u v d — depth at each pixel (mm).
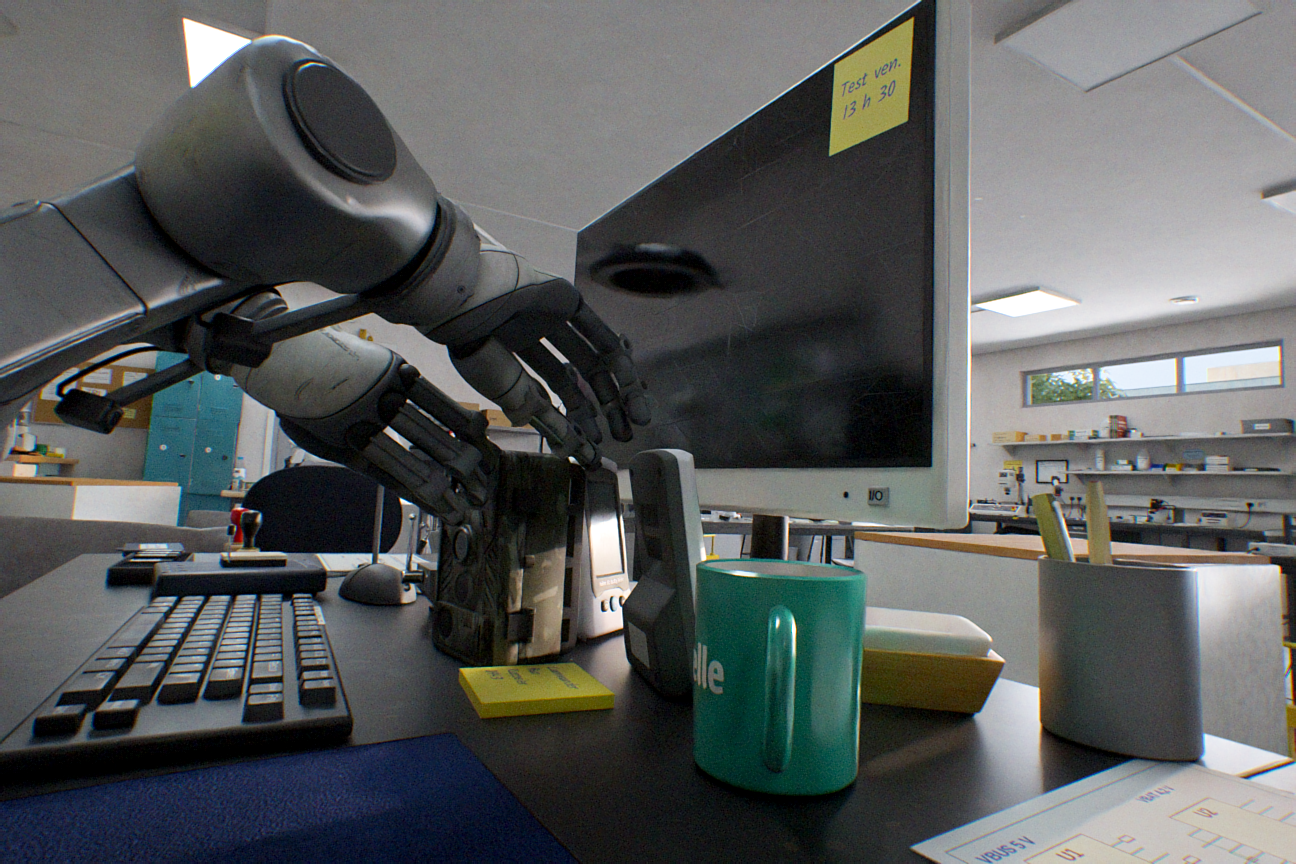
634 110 3252
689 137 3478
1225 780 342
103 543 1701
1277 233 4294
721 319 613
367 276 309
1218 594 1581
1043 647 409
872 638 433
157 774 282
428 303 325
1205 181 3668
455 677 454
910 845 260
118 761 293
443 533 542
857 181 488
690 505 446
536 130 3479
